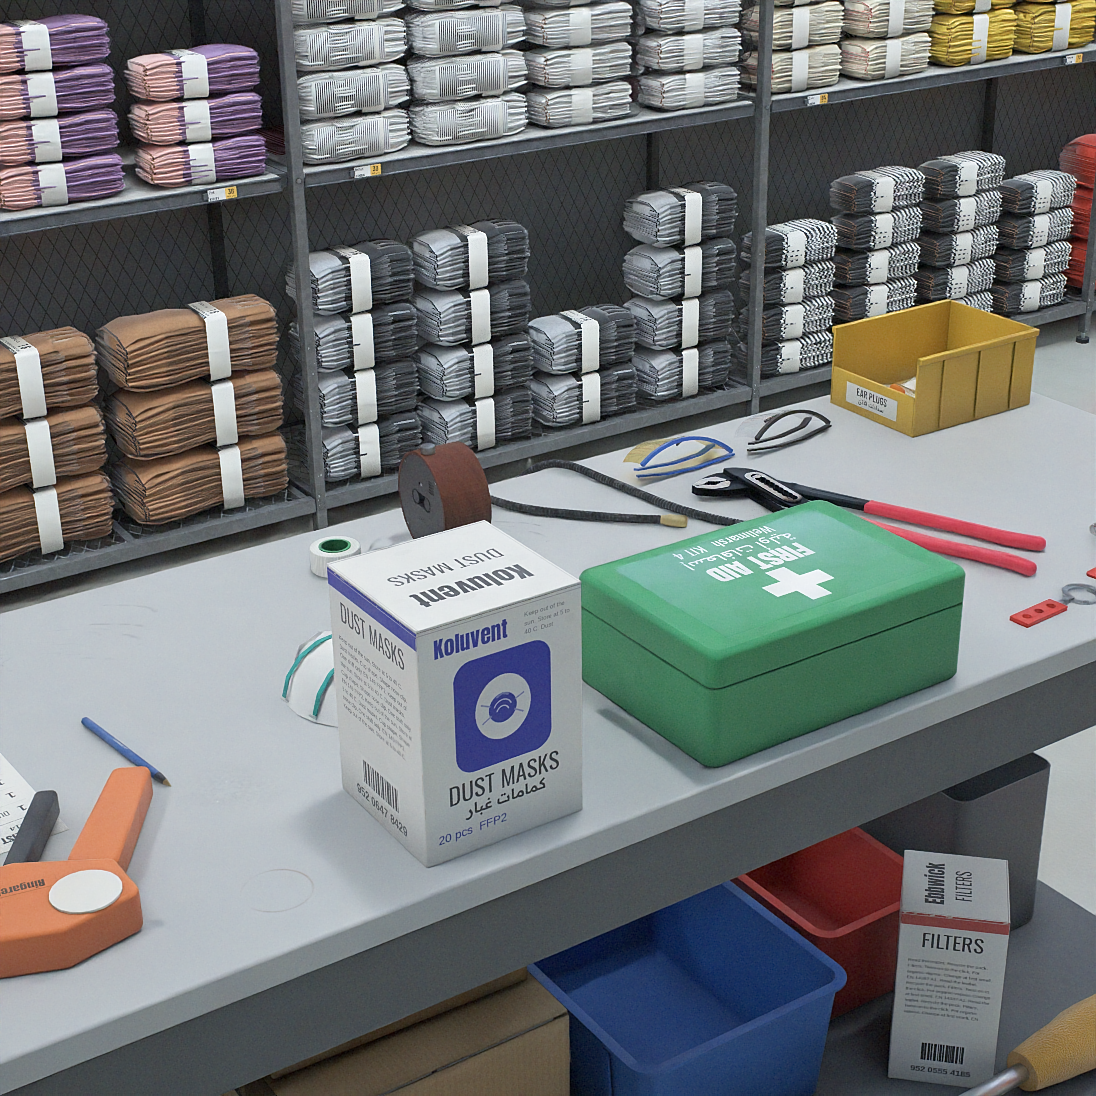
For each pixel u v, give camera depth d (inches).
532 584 54.40
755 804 62.47
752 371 176.67
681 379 173.81
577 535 77.05
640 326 171.17
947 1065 84.26
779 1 164.65
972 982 82.08
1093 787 120.32
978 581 72.50
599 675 64.23
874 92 172.77
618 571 63.75
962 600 63.99
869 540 65.79
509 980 77.35
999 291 195.52
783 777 60.96
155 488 146.21
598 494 81.01
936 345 93.80
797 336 178.97
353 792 58.57
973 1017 82.87
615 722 62.89
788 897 97.92
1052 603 70.24
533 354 165.96
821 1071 85.70
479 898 55.10
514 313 160.01
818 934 85.59
